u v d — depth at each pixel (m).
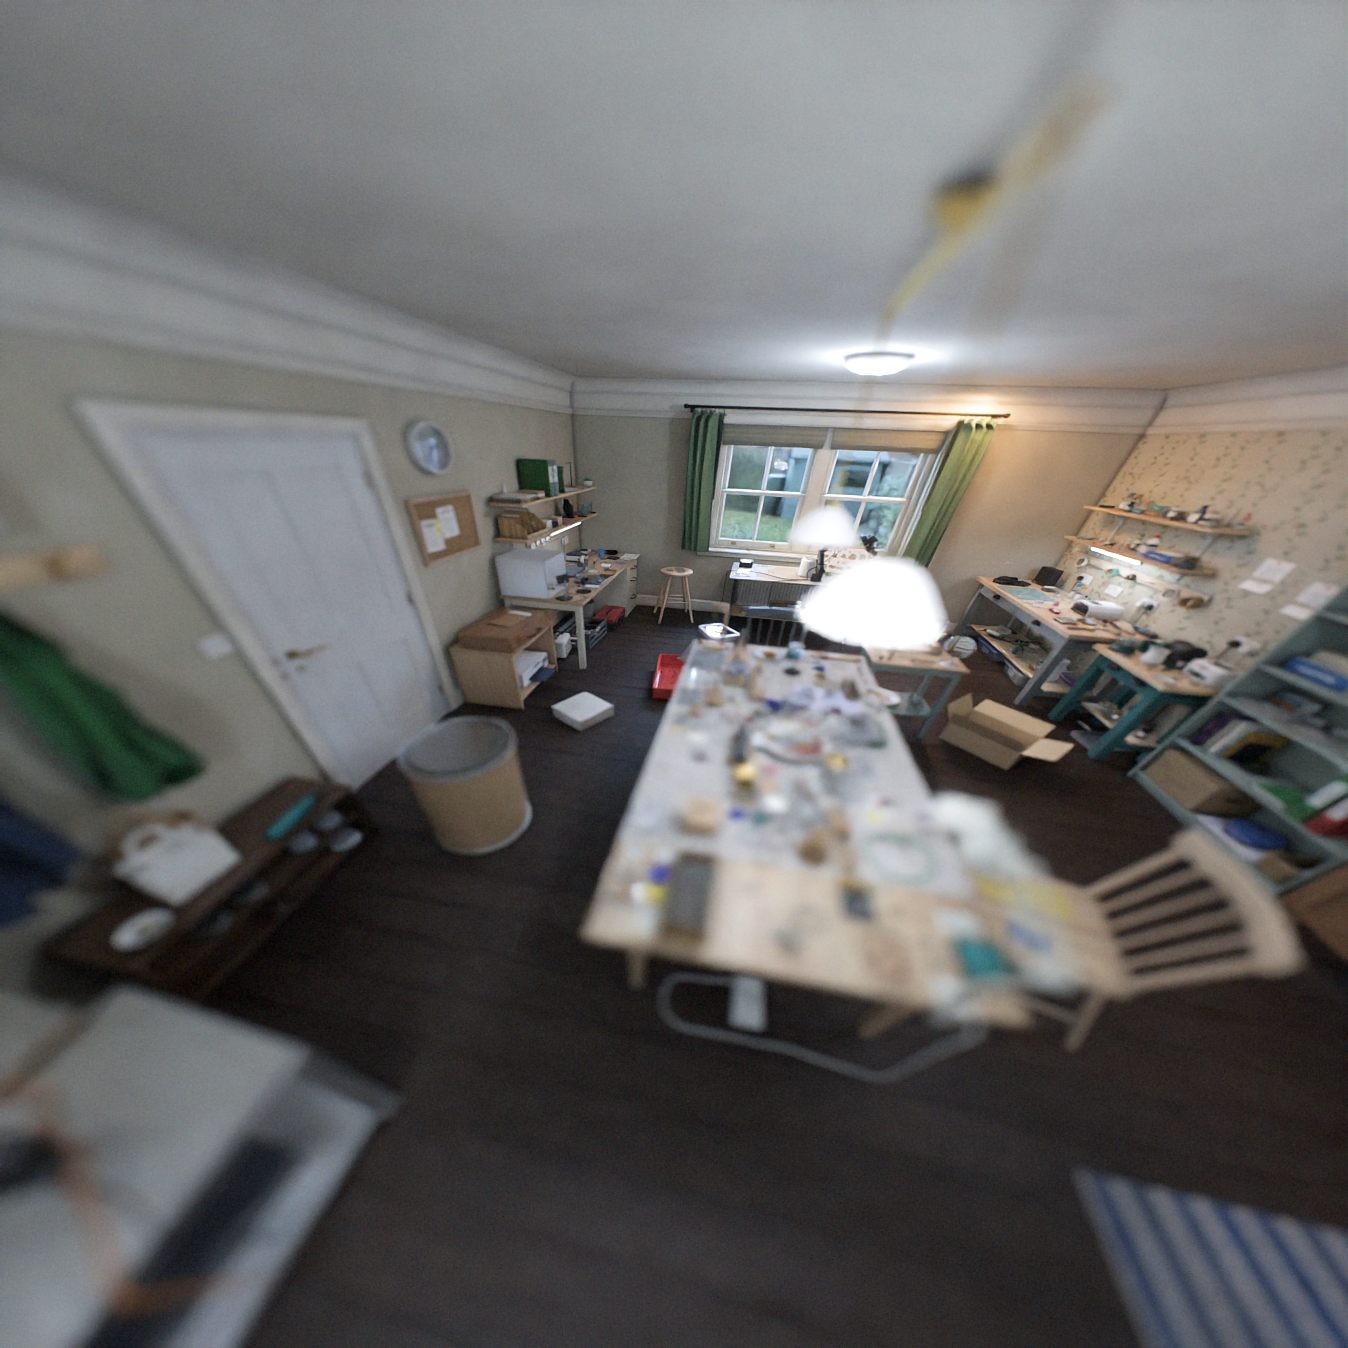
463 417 2.553
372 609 2.184
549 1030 1.390
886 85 0.609
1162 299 1.370
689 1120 1.218
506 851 1.980
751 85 0.619
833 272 1.266
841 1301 0.968
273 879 1.603
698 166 0.805
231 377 1.437
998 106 0.638
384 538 2.161
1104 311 1.503
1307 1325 0.961
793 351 2.344
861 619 0.834
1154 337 1.794
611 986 1.508
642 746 2.695
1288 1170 1.174
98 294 1.131
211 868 1.426
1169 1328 0.951
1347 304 1.347
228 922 1.459
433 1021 1.400
